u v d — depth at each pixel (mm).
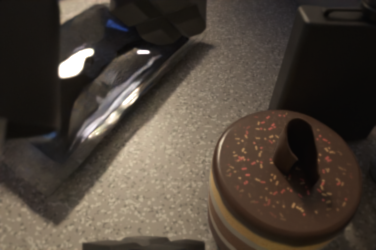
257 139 172
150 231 213
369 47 176
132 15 65
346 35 170
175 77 322
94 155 257
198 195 230
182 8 64
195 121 280
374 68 190
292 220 141
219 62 337
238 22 390
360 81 199
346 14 173
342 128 241
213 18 397
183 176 241
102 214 222
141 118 284
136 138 268
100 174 244
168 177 241
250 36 369
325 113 225
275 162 159
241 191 151
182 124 278
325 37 173
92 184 239
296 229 138
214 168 162
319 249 155
